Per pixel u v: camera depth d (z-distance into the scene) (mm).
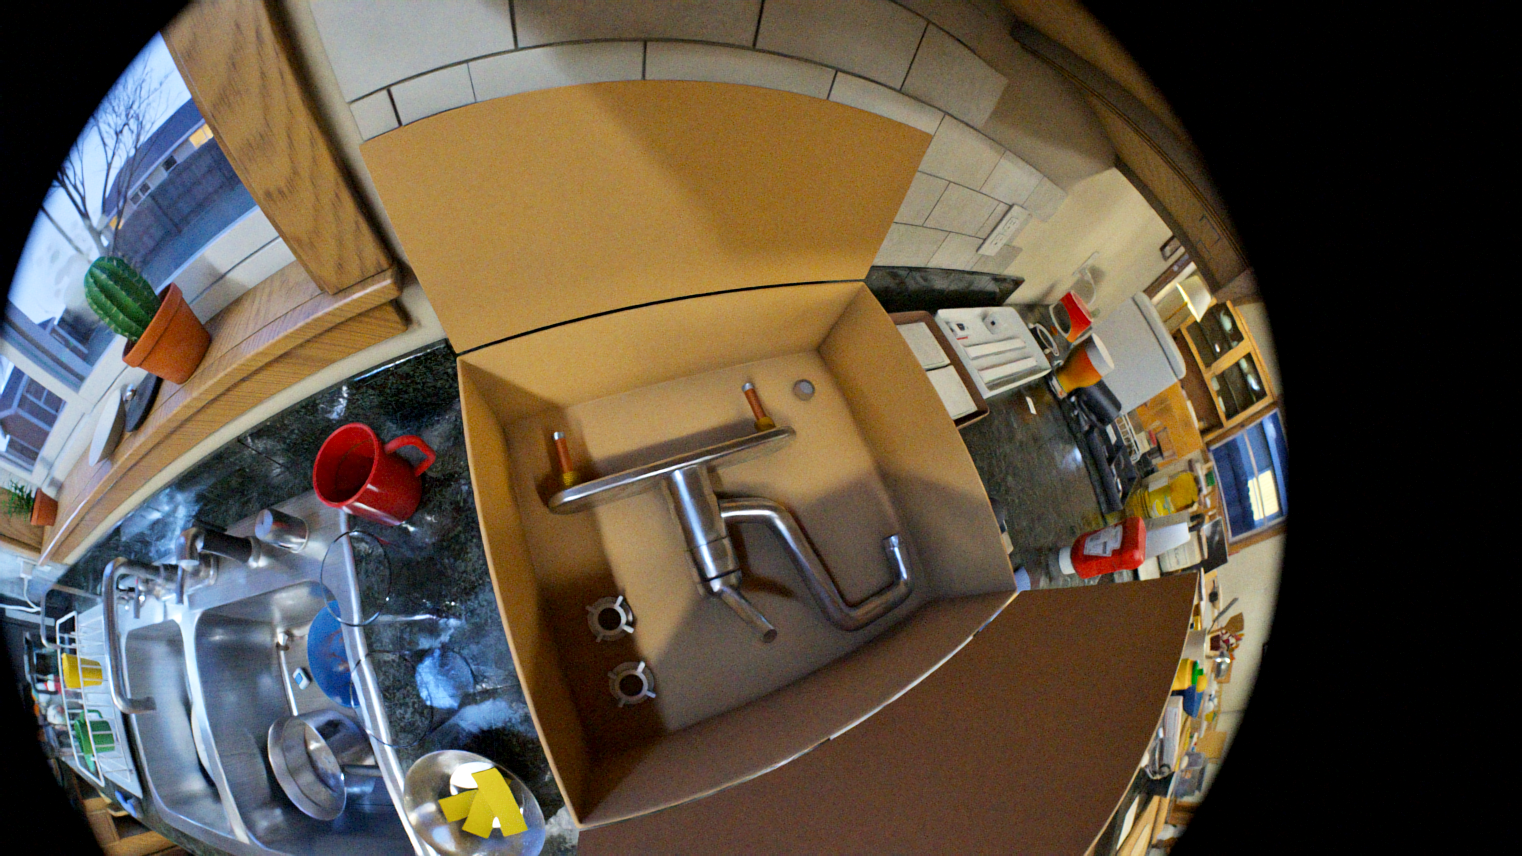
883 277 404
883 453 387
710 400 415
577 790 199
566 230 211
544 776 284
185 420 206
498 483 307
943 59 110
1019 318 510
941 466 303
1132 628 78
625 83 129
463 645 324
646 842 145
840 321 388
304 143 102
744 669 322
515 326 272
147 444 174
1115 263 411
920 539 352
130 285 90
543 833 227
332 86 87
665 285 281
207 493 316
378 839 280
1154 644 55
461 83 123
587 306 278
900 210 294
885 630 333
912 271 399
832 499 381
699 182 201
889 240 343
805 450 399
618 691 303
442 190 156
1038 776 64
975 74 111
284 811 270
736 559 320
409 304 269
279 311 208
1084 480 415
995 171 220
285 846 201
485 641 327
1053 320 547
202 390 185
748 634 334
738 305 324
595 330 304
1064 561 349
